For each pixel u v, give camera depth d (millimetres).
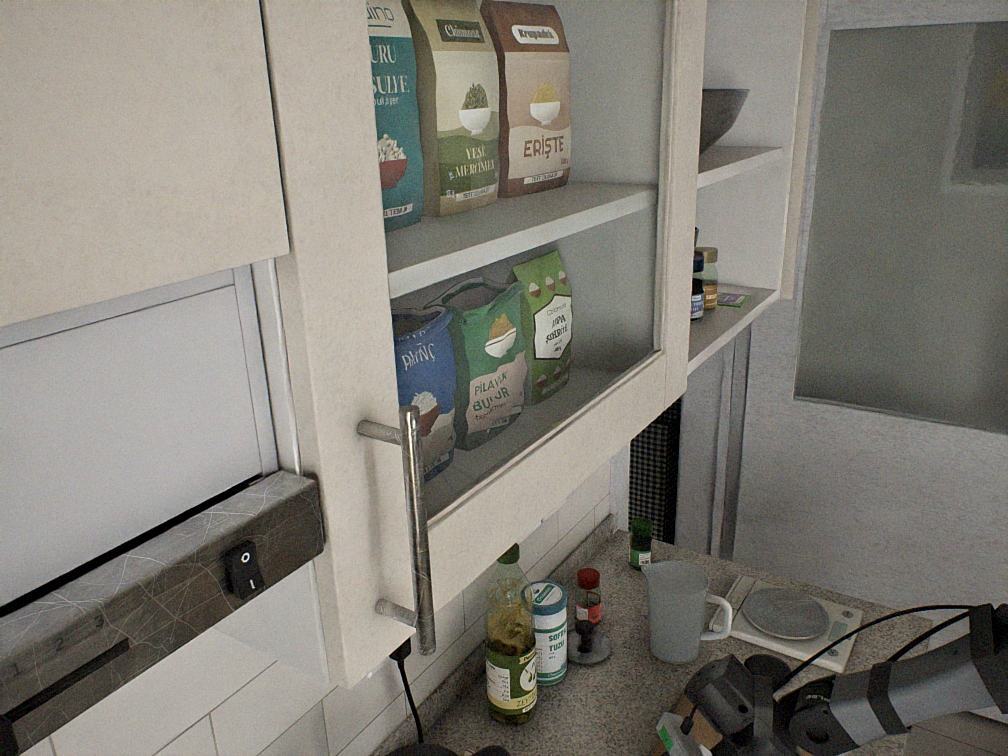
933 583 2322
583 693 1275
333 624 504
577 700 1261
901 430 2235
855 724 838
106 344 371
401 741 1156
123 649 368
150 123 339
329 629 509
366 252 464
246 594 415
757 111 1287
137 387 388
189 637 399
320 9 406
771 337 2341
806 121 1269
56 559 368
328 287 443
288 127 401
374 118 452
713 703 921
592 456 779
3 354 334
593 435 773
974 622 785
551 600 1255
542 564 1464
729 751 926
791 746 902
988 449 2135
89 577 373
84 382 365
